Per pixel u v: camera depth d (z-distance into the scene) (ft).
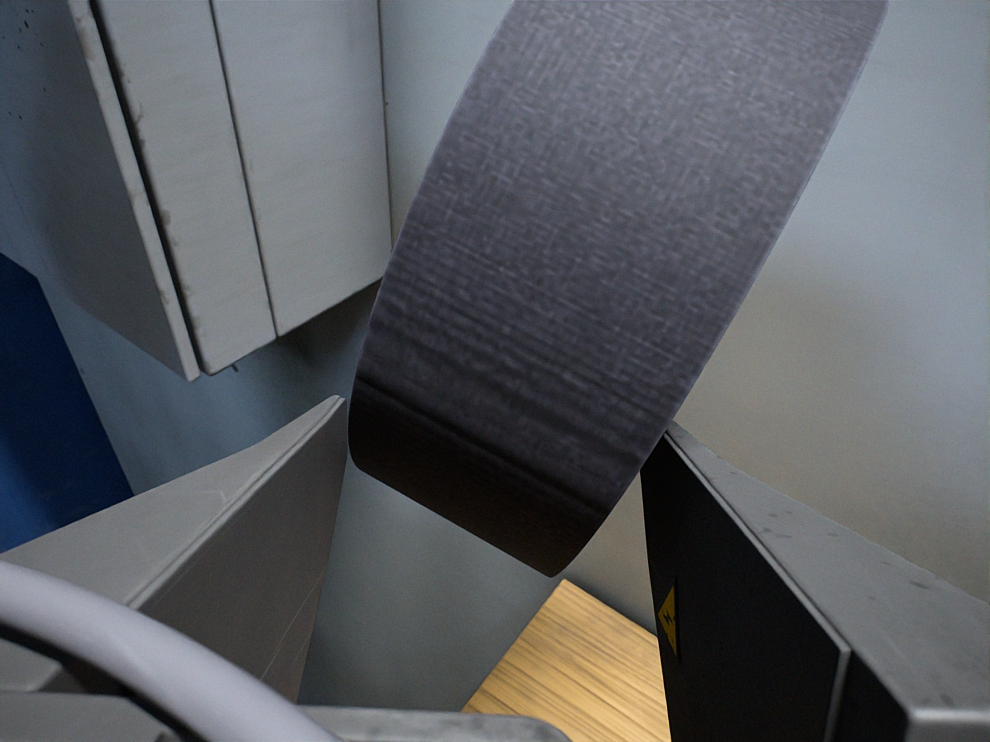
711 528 0.294
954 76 0.643
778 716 0.228
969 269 0.717
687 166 0.283
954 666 0.185
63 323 2.777
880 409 0.854
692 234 0.283
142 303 0.968
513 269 0.300
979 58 0.625
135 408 2.755
